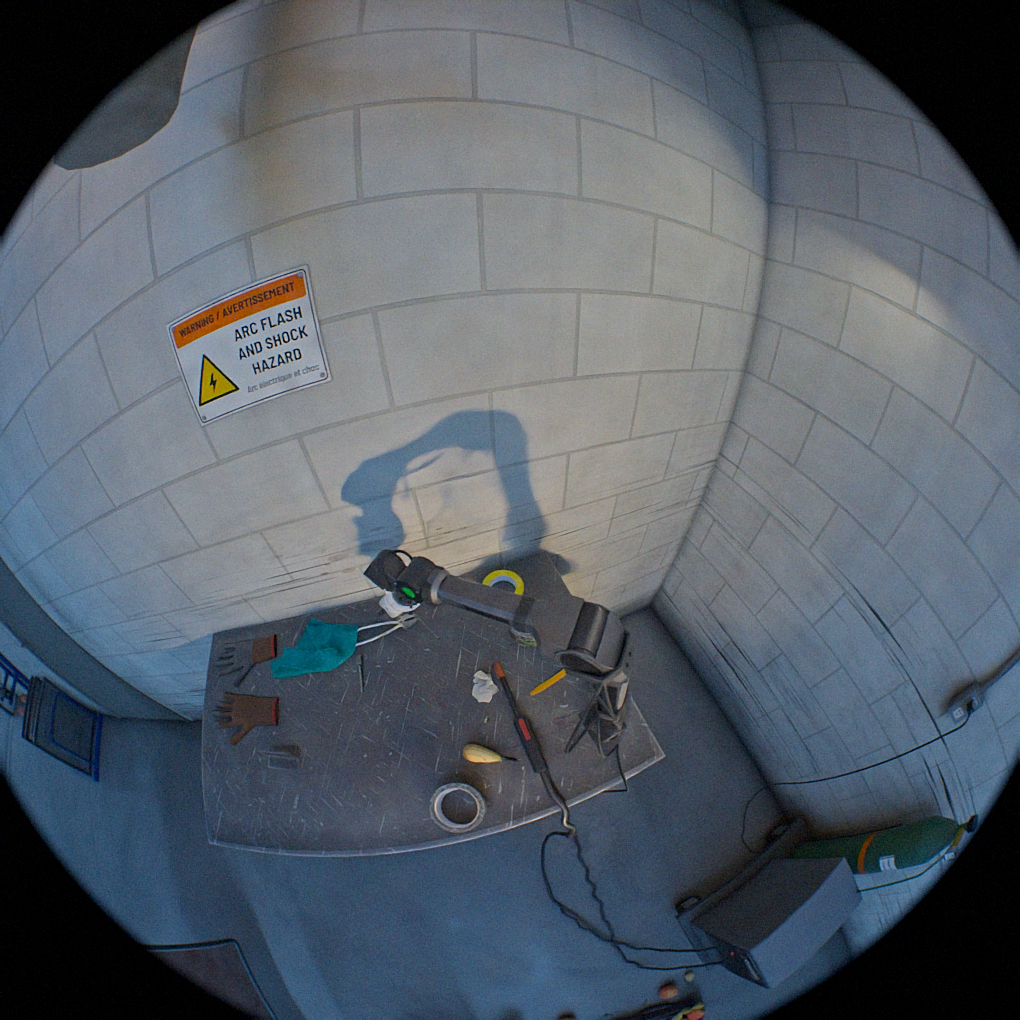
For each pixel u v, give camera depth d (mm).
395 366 553
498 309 549
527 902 650
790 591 856
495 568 997
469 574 981
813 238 417
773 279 616
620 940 427
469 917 586
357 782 515
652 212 478
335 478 646
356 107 211
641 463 959
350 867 715
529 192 411
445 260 460
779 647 907
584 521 1033
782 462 822
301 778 495
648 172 410
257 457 543
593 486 945
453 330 548
